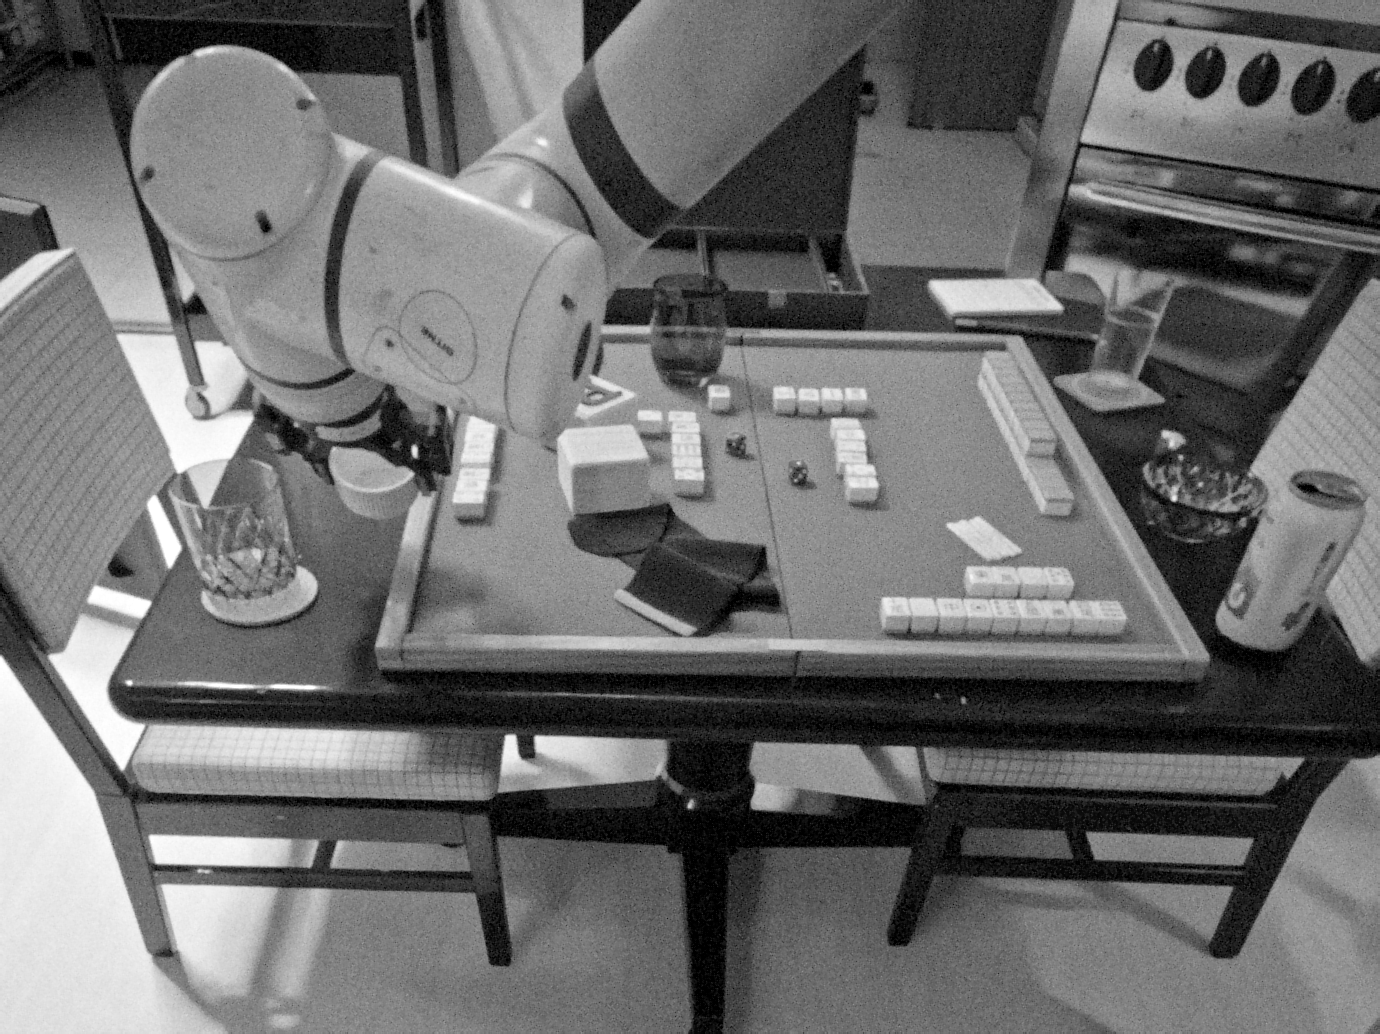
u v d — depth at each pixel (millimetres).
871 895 1508
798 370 1162
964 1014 1379
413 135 1960
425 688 805
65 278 1130
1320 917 1505
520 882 1505
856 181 3593
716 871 1406
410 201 534
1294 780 1225
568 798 1495
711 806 1423
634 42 560
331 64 1917
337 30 1881
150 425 1268
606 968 1411
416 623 839
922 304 1326
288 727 815
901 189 3552
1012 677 829
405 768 1172
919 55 3862
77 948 1407
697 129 572
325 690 801
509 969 1405
